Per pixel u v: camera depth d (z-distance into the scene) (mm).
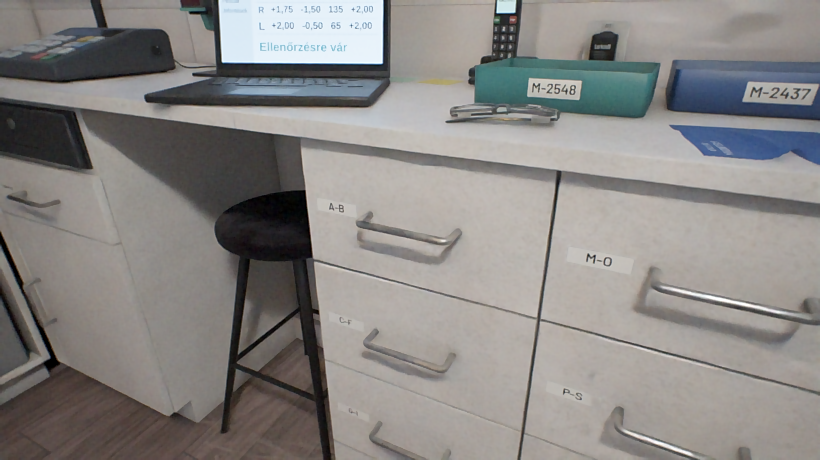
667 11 793
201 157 1108
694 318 477
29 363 1335
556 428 617
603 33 828
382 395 755
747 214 419
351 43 850
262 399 1346
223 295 1256
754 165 395
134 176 969
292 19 851
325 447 1071
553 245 516
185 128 1054
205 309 1209
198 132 1087
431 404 710
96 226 958
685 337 489
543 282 554
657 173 425
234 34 864
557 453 633
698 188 428
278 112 627
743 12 749
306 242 917
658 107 654
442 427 719
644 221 461
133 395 1219
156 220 1033
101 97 756
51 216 1029
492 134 505
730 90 586
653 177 428
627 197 460
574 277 519
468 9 937
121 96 754
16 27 1546
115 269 994
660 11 797
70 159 899
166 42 1074
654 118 582
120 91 806
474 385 654
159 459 1165
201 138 1098
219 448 1193
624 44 805
